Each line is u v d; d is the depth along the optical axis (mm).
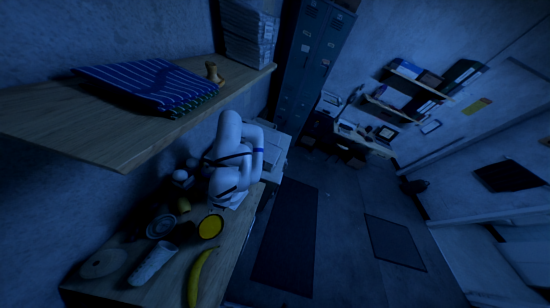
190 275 434
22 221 268
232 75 507
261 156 510
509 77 1915
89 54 273
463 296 1592
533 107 1564
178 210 539
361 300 1240
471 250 2152
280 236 1369
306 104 1711
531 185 1423
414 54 1433
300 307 1078
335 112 1780
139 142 217
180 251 484
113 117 232
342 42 1189
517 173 1526
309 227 1530
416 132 2975
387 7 1237
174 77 323
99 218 401
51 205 298
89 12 255
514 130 1705
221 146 362
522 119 1658
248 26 513
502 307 1368
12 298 293
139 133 228
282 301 1067
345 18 1076
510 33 1196
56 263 343
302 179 1979
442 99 1548
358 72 1665
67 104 220
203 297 432
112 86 241
